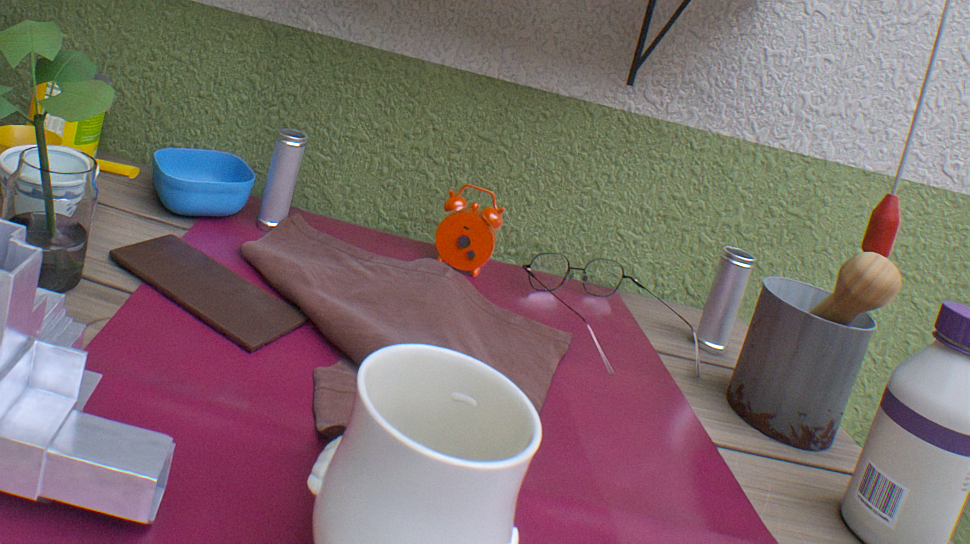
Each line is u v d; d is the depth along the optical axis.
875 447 0.402
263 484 0.347
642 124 0.750
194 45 0.786
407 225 0.775
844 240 0.736
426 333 0.508
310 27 0.775
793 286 0.568
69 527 0.289
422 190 0.772
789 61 0.734
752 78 0.738
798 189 0.738
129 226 0.615
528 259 0.765
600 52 0.750
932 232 0.727
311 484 0.296
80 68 0.465
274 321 0.501
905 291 0.732
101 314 0.468
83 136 0.684
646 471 0.427
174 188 0.644
